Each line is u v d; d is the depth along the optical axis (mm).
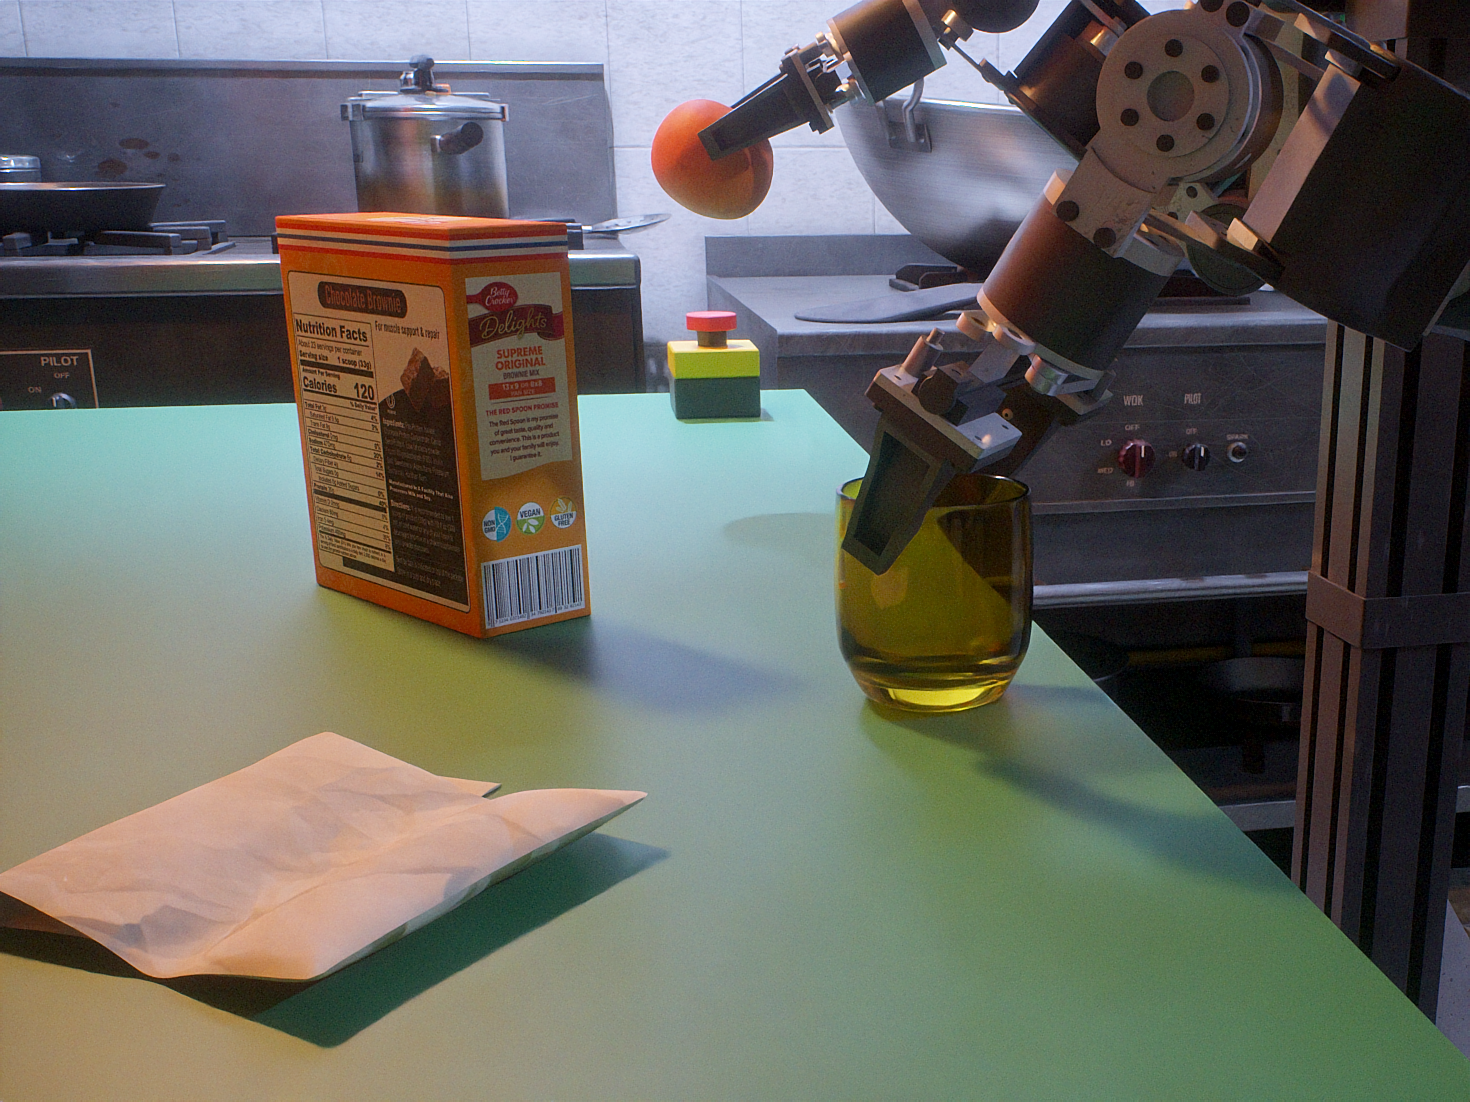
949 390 591
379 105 2129
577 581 830
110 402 1998
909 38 1055
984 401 613
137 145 2507
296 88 2531
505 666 760
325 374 842
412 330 780
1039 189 2158
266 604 859
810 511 1072
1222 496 2182
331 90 2542
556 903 526
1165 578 2215
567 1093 422
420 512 810
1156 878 545
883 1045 445
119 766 639
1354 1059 439
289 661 766
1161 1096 422
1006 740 668
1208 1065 436
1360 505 866
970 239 2269
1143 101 595
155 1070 432
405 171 2151
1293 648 3175
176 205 2541
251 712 699
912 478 637
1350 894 908
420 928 510
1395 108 617
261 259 1976
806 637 804
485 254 759
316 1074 431
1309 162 632
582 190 2659
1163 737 2622
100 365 1984
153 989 473
